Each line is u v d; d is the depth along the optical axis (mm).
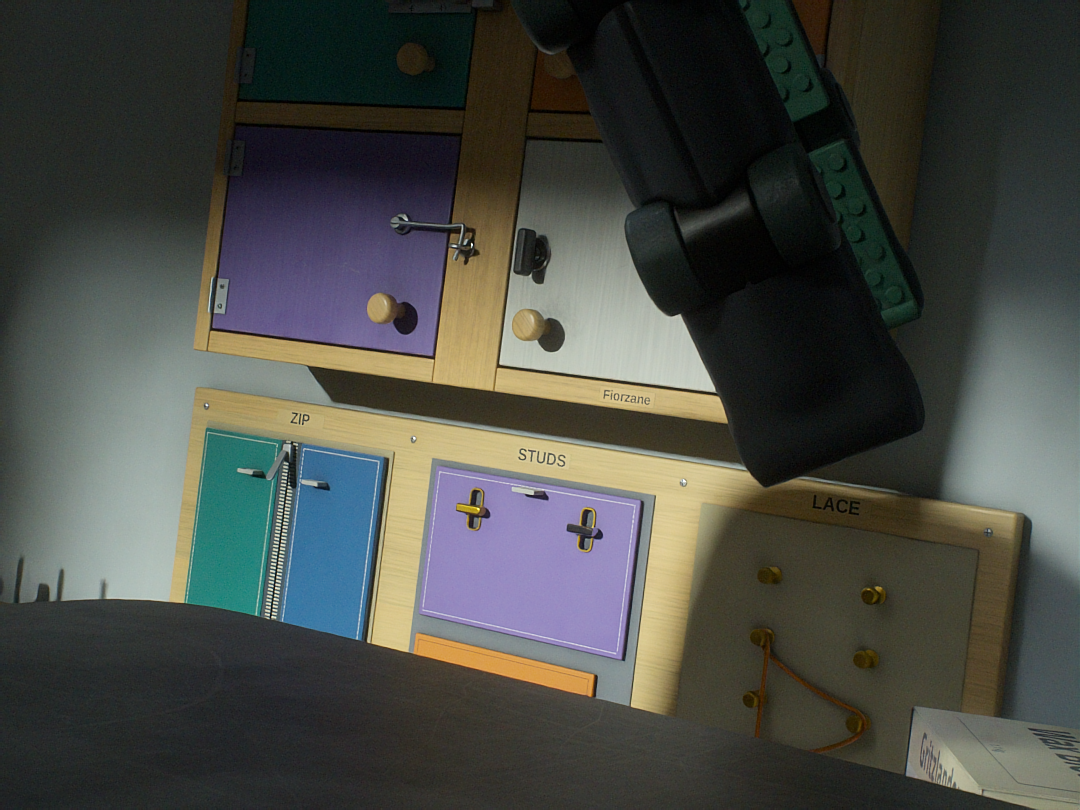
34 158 2116
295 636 412
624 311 1495
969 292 1494
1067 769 692
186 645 386
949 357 1500
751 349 265
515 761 314
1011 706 1458
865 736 1499
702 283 260
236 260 1732
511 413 1734
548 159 1544
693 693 1587
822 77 333
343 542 1800
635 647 1621
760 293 260
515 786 297
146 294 2007
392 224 1617
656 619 1613
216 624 416
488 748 322
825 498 1531
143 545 1988
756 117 258
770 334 262
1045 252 1462
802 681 1524
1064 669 1437
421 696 361
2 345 2128
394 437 1784
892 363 268
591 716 362
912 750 779
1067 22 1464
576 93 1532
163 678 349
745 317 262
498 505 1703
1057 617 1442
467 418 1762
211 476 1900
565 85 1539
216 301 1742
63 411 2068
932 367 1508
